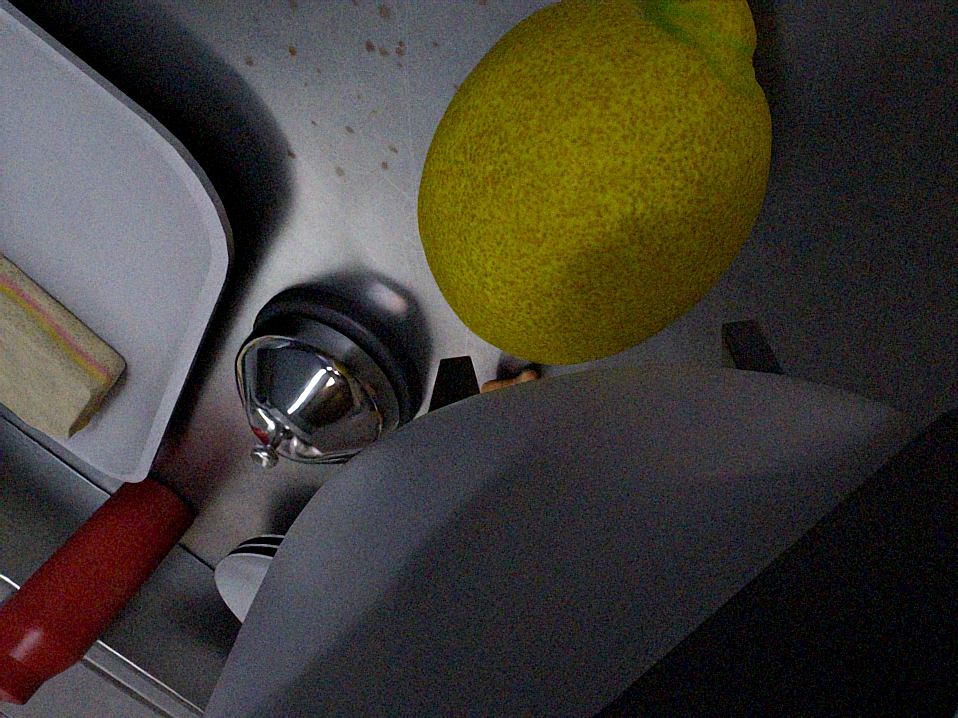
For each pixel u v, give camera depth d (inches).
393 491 2.08
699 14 4.81
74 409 14.76
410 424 2.49
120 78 9.57
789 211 7.00
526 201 4.98
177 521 18.65
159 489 18.52
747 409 1.99
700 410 1.99
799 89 6.23
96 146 10.49
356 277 10.27
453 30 7.19
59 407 15.15
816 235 7.05
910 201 6.47
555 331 5.71
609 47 4.73
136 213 11.18
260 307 11.74
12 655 15.40
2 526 19.34
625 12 4.89
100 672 19.80
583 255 5.05
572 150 4.74
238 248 10.95
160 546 18.19
